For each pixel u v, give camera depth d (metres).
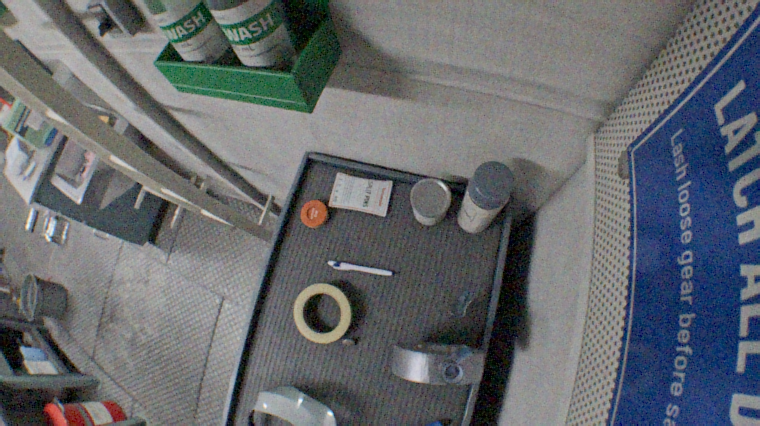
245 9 0.228
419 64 0.358
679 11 0.195
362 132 0.546
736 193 0.096
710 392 0.075
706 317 0.095
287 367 0.495
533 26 0.268
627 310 0.162
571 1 0.231
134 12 0.336
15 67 0.225
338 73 0.408
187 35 0.269
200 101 0.587
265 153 0.781
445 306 0.548
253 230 1.137
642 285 0.154
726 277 0.091
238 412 0.447
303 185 0.652
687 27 0.187
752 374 0.059
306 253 0.591
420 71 0.369
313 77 0.311
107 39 0.419
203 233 1.531
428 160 0.584
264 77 0.281
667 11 0.200
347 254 0.591
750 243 0.082
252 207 1.599
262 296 0.553
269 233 1.265
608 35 0.248
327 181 0.656
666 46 0.220
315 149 0.669
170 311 1.331
